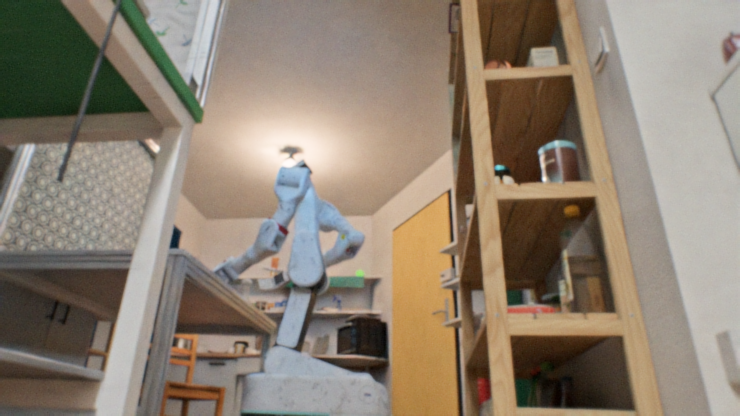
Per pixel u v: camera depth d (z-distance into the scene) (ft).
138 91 2.757
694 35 3.622
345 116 12.527
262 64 10.882
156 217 2.806
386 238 16.453
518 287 6.095
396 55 10.471
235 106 12.313
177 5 3.794
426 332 12.827
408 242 14.771
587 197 3.810
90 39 2.585
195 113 3.163
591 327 3.384
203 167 15.194
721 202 3.062
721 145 3.224
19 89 2.992
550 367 4.832
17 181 6.700
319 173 15.265
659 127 3.341
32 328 7.890
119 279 6.888
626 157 3.593
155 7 3.816
